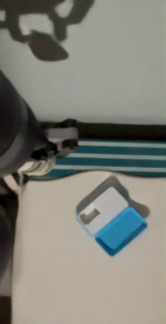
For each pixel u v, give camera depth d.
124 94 0.842
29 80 0.799
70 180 0.933
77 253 0.903
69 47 0.688
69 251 0.904
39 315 0.877
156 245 0.905
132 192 0.927
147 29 0.632
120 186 0.930
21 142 0.383
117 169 0.939
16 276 0.905
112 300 0.883
